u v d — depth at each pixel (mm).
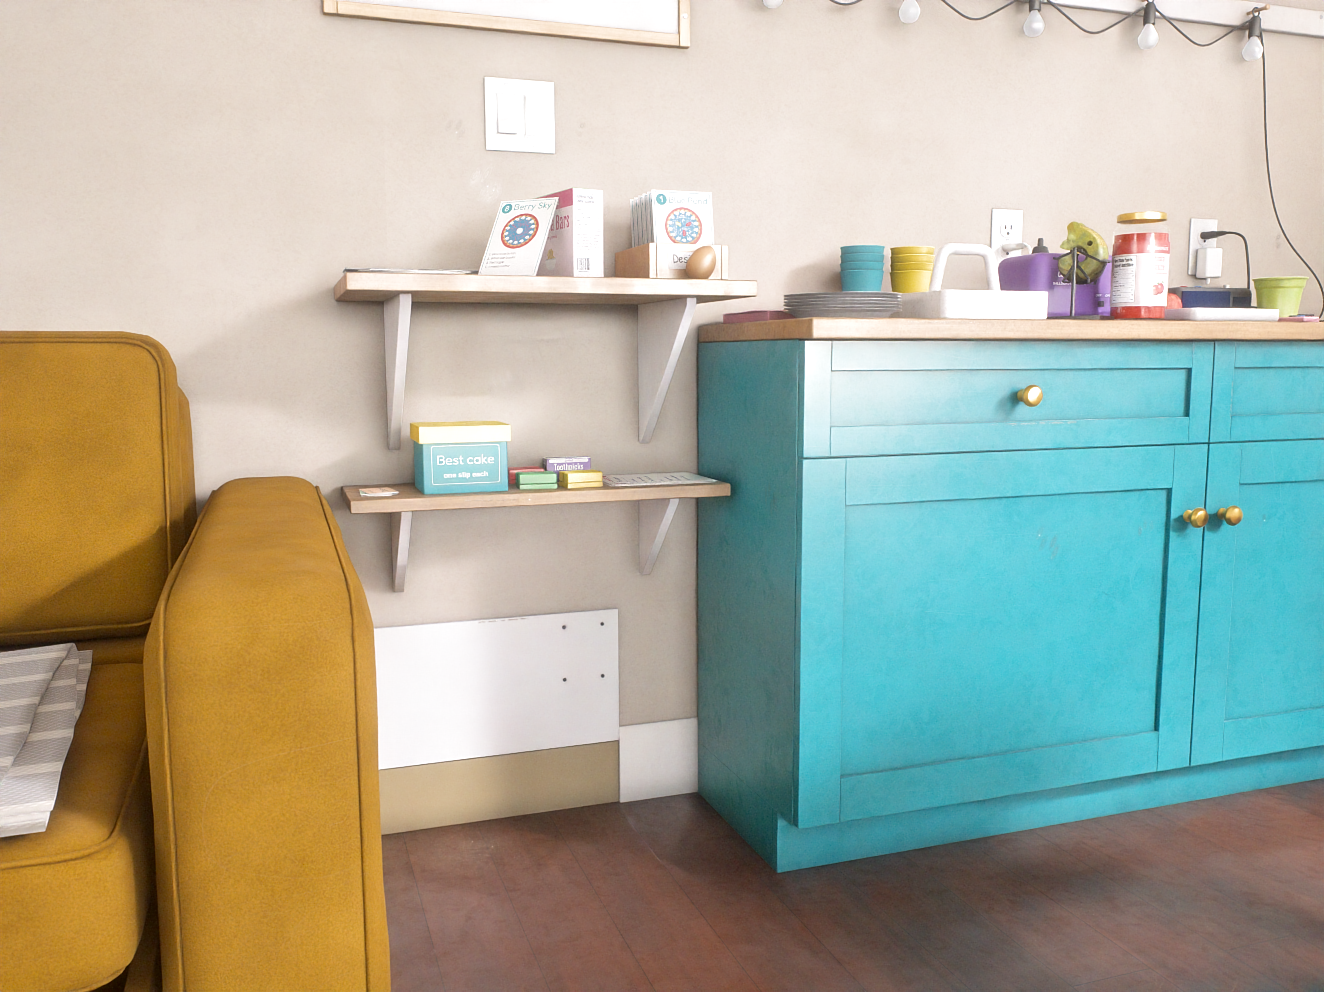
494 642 1878
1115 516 1774
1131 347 1735
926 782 1703
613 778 1984
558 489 1711
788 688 1643
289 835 879
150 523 1406
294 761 874
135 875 888
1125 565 1792
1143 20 2138
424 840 1834
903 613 1662
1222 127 2271
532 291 1535
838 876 1702
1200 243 2279
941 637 1690
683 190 1903
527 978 1426
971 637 1708
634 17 1829
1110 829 1867
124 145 1612
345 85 1702
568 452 1890
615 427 1912
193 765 854
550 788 1946
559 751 1943
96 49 1586
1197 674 1861
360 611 924
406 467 1802
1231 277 2325
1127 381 1750
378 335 1762
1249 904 1610
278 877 881
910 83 2023
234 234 1675
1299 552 1917
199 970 876
